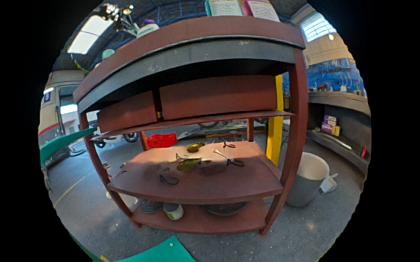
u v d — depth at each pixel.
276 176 0.331
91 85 0.200
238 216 0.444
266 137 1.796
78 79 2.404
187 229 0.404
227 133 2.365
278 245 0.286
